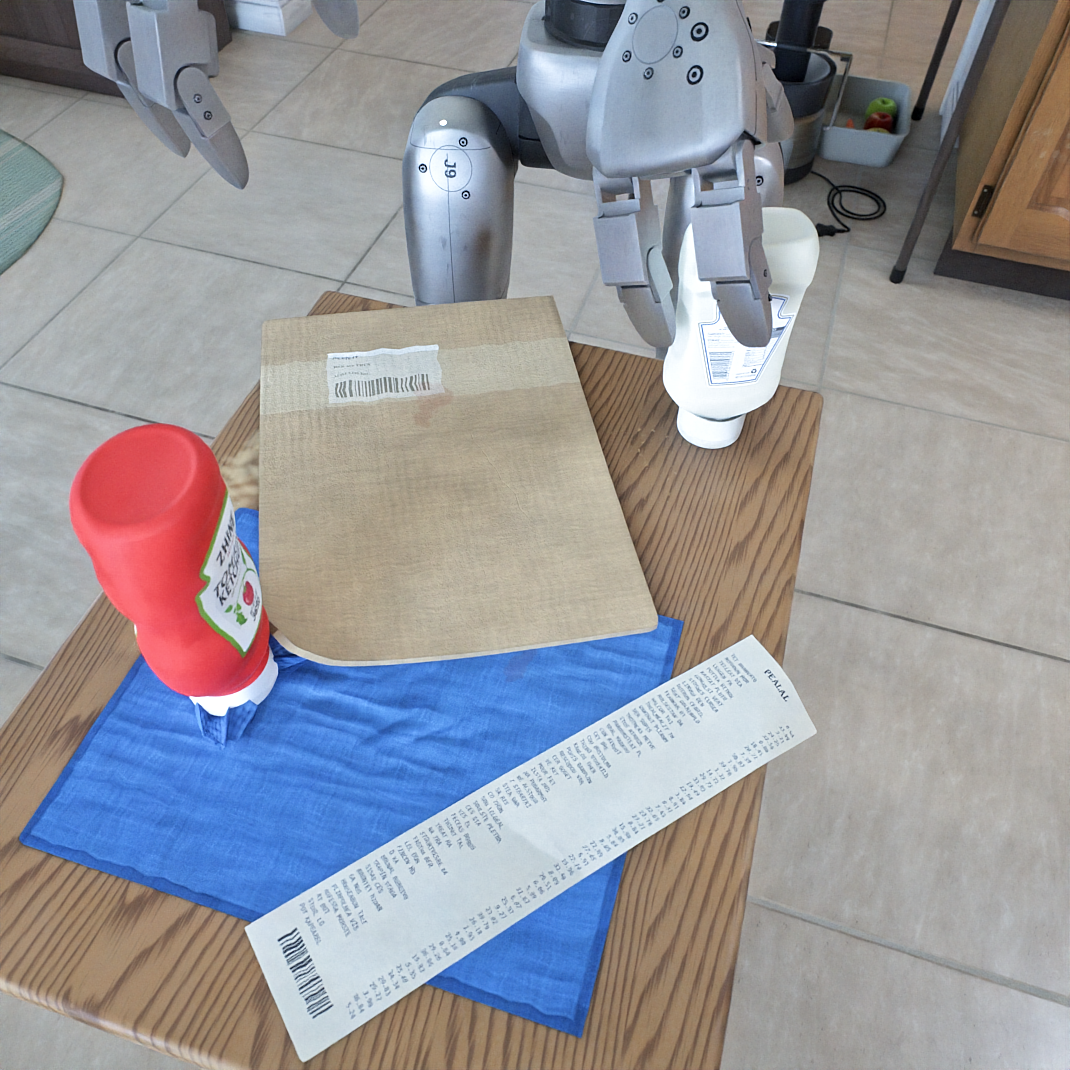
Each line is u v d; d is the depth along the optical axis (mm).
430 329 645
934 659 1261
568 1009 377
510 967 386
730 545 533
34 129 2118
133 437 364
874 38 2501
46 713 458
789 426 596
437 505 542
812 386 1608
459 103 762
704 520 544
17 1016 966
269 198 1954
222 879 407
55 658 478
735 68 402
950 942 1028
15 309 1705
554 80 716
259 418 592
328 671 474
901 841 1100
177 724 454
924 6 2641
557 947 392
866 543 1388
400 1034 371
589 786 437
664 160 425
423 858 414
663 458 576
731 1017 977
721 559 526
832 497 1445
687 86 411
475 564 514
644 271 466
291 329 642
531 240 1873
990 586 1341
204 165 2033
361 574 508
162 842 417
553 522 535
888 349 1675
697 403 547
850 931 1034
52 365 1609
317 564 510
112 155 2052
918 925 1039
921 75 2367
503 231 808
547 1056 367
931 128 2193
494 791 434
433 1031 372
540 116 739
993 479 1475
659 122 422
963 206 1693
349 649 471
